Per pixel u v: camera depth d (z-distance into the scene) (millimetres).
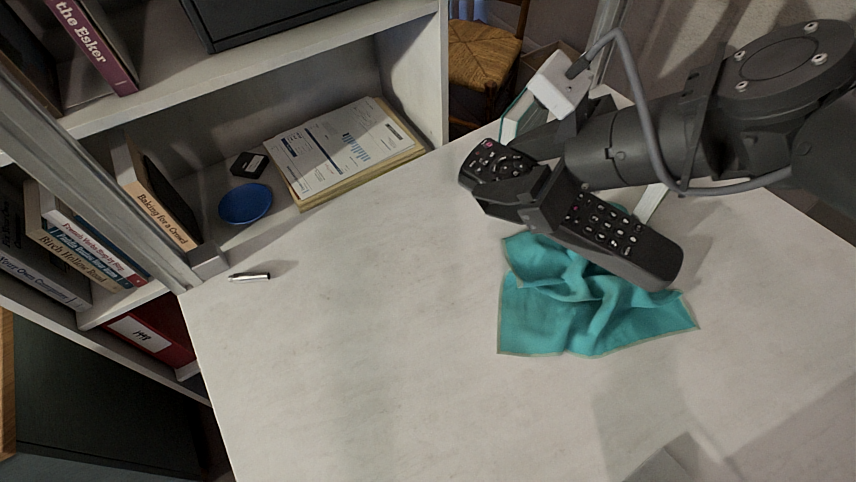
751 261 579
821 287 552
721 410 471
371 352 528
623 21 712
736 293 552
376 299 570
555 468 446
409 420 480
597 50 266
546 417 475
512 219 346
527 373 504
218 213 863
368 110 985
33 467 698
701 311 540
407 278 587
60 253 654
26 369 749
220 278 600
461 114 2147
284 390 505
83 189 424
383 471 451
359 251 617
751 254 585
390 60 921
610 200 651
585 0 1931
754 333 520
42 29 641
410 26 765
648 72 1387
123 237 477
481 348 524
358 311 561
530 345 520
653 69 1366
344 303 569
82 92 542
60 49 609
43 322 671
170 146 874
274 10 580
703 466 441
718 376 493
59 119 514
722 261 581
